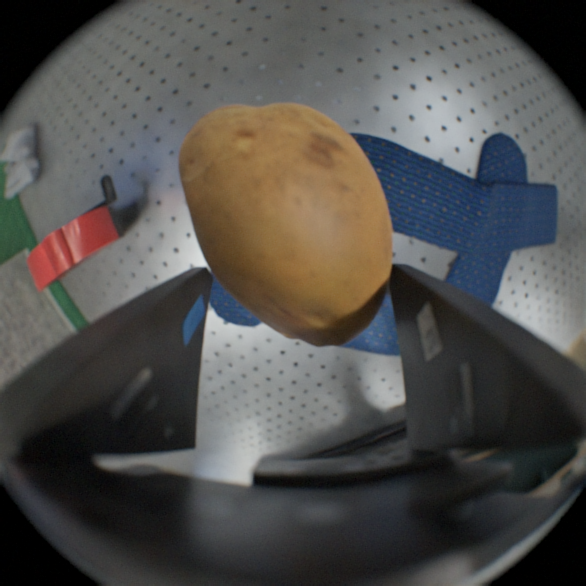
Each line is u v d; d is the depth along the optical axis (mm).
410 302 84
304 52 151
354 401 358
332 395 353
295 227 67
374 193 76
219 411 398
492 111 148
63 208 234
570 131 108
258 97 184
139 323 53
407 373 84
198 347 91
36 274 141
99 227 177
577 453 441
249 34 139
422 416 68
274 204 65
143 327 55
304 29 135
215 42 143
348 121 186
